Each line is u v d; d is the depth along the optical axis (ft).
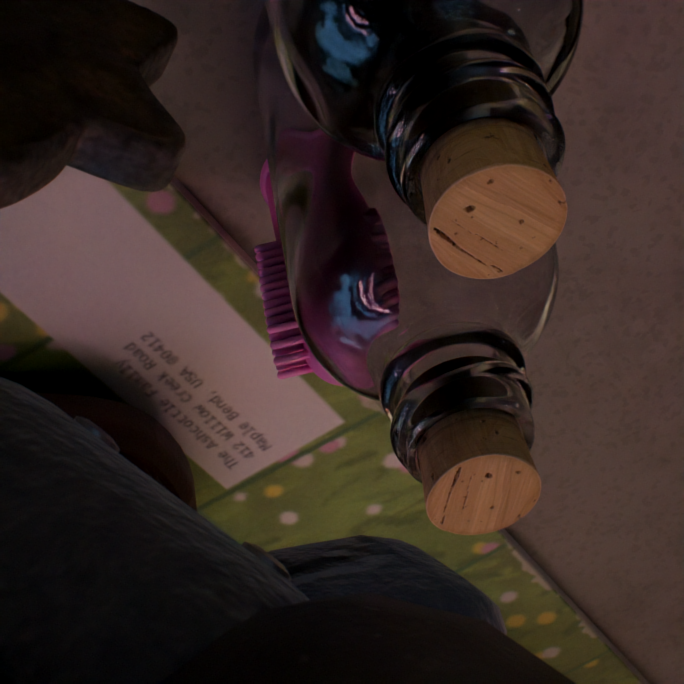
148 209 0.871
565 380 1.063
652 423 1.115
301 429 1.029
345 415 1.027
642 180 0.942
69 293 0.905
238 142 0.865
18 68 0.301
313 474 1.065
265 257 0.820
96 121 0.301
